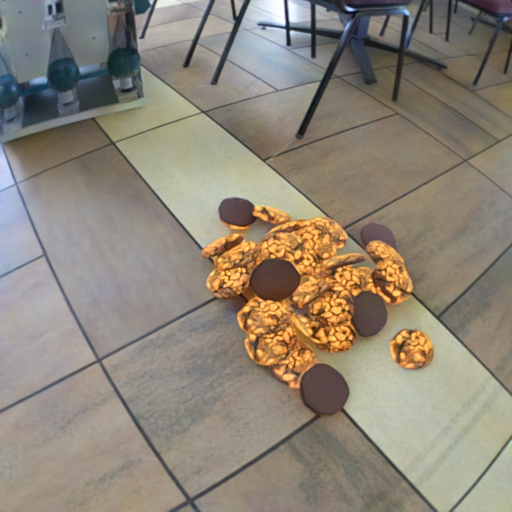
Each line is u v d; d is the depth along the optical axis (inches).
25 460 23.12
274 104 52.71
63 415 25.69
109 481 23.21
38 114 47.57
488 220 41.86
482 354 31.03
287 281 31.42
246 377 28.95
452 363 30.43
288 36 65.38
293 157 45.36
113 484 23.12
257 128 48.59
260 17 77.79
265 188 41.67
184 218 38.26
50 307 31.10
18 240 35.20
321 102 54.22
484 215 42.33
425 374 29.76
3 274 32.67
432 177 45.64
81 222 37.13
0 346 28.33
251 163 44.10
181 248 35.98
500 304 34.50
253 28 72.67
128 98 46.04
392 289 32.13
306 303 30.32
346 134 49.46
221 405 27.47
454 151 50.08
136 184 40.85
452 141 51.71
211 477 24.17
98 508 21.90
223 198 40.30
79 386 27.24
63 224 36.82
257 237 37.40
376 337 31.69
